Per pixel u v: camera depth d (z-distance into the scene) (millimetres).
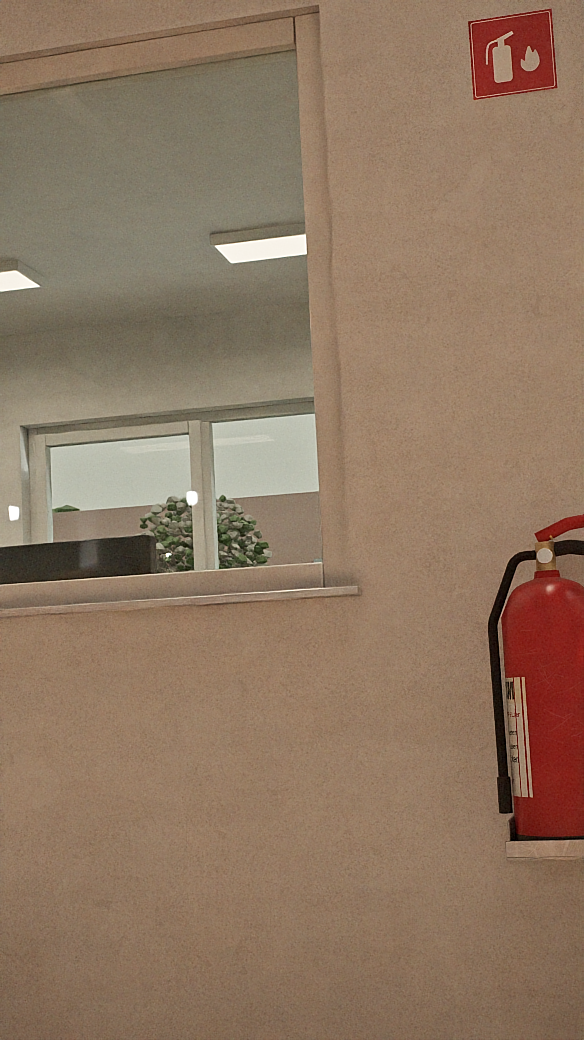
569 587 2244
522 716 2227
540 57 2495
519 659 2236
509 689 2259
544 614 2217
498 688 2280
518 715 2234
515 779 2243
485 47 2520
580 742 2192
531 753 2210
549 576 2279
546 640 2212
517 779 2236
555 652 2207
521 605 2246
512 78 2503
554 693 2200
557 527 2300
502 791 2256
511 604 2269
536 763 2203
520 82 2498
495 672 2283
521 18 2510
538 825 2194
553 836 2180
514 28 2511
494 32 2519
